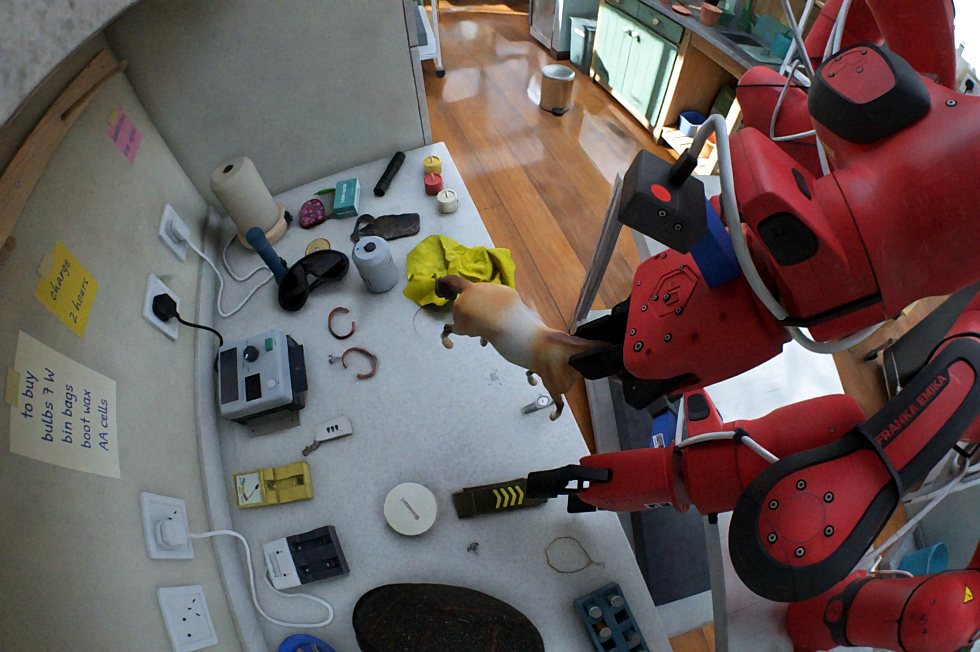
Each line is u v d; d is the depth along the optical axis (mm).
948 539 707
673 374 226
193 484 434
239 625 357
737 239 149
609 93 2462
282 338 563
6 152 161
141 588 241
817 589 137
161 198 536
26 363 194
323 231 738
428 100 2412
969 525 595
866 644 223
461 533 484
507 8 3384
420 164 824
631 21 1819
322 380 591
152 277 469
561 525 486
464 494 504
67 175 282
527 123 2254
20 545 111
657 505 354
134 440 344
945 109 80
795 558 150
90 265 329
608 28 2043
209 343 604
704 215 175
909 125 102
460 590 398
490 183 1989
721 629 431
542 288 1678
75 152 295
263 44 510
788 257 147
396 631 329
